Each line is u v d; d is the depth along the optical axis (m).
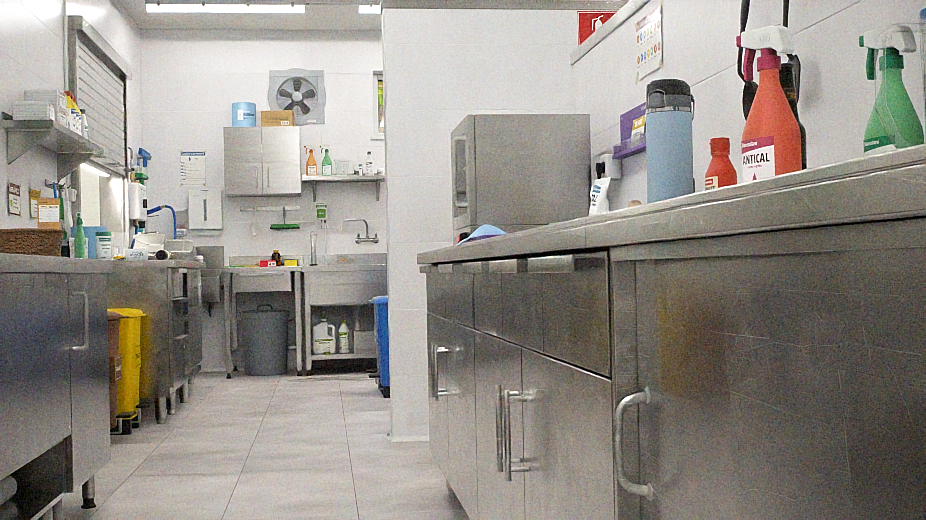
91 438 3.566
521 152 3.472
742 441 1.041
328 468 4.484
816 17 2.057
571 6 5.276
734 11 2.464
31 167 5.609
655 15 3.030
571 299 1.623
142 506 3.812
